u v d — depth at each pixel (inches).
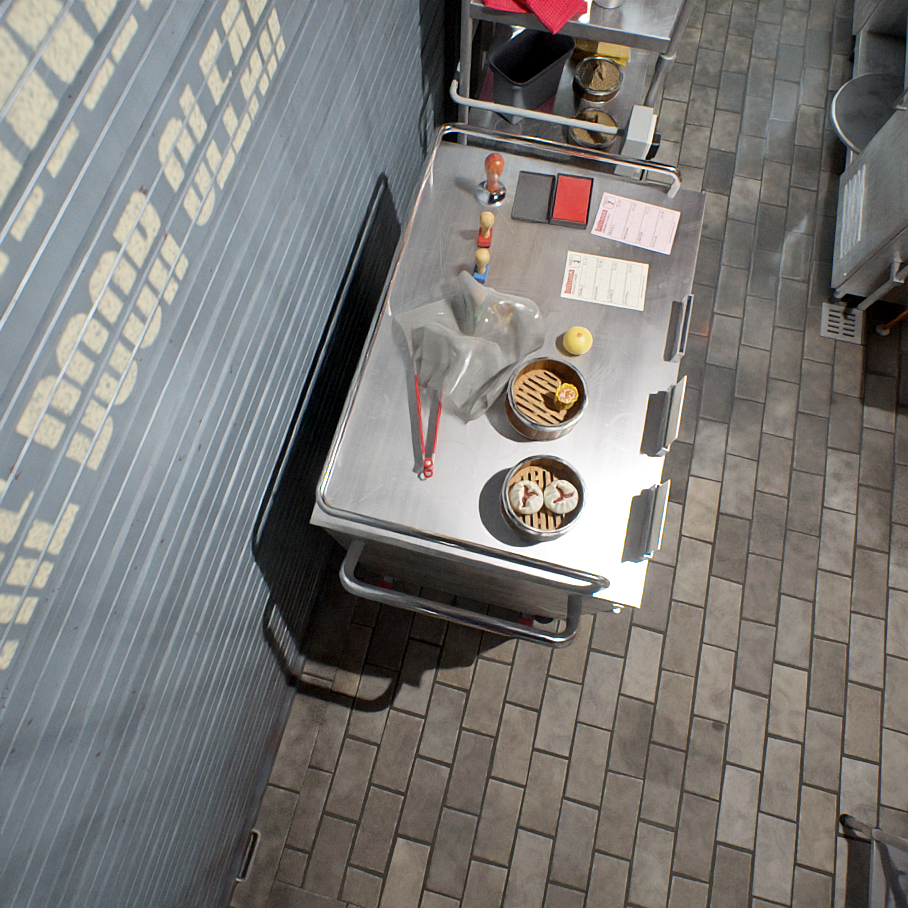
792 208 84.60
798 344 78.27
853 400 75.92
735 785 63.13
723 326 79.17
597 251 42.45
